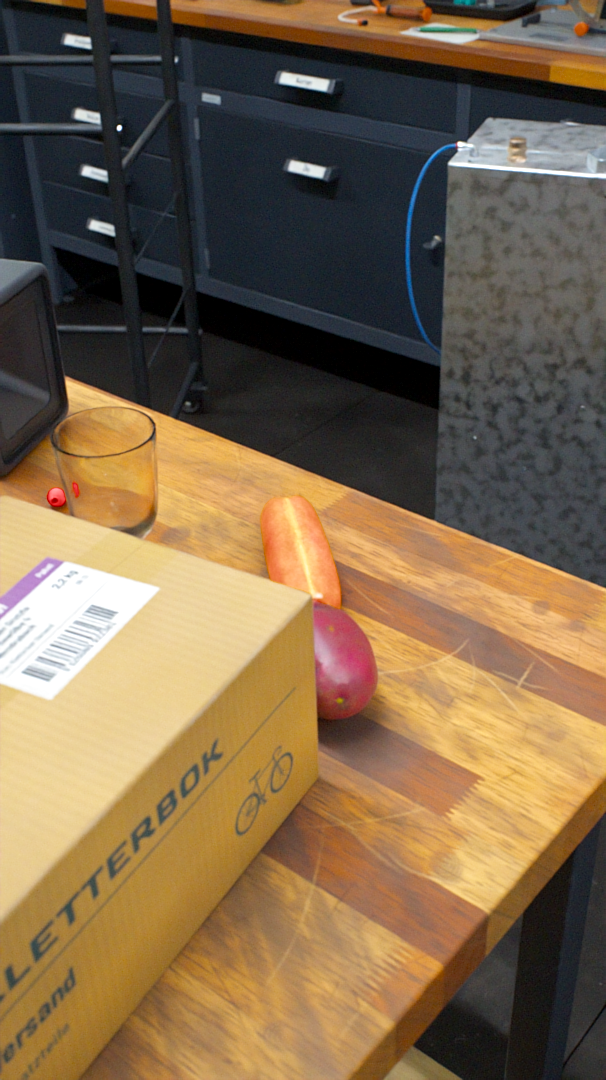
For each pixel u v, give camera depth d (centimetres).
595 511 196.7
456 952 63.8
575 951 102.7
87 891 54.1
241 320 332.3
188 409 287.6
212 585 66.8
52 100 304.7
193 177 286.1
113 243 315.7
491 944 67.8
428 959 63.3
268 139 266.4
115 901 56.4
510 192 172.6
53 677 60.8
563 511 198.8
